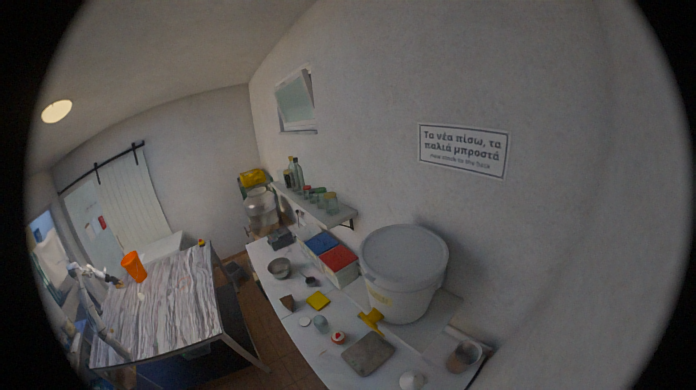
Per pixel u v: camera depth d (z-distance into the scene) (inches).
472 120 17.47
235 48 39.41
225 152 88.42
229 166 91.95
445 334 29.08
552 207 12.91
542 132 12.02
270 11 26.55
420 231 26.17
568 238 11.66
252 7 22.75
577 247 10.37
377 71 24.40
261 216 70.85
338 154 38.94
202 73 47.39
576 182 10.26
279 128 61.95
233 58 46.20
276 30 36.67
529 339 11.40
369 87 26.68
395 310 21.22
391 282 18.33
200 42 27.24
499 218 18.27
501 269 19.20
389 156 28.68
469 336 25.23
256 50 46.31
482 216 19.99
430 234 25.24
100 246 42.93
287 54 42.42
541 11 6.34
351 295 29.24
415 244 23.72
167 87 42.32
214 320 32.87
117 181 43.95
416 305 20.63
